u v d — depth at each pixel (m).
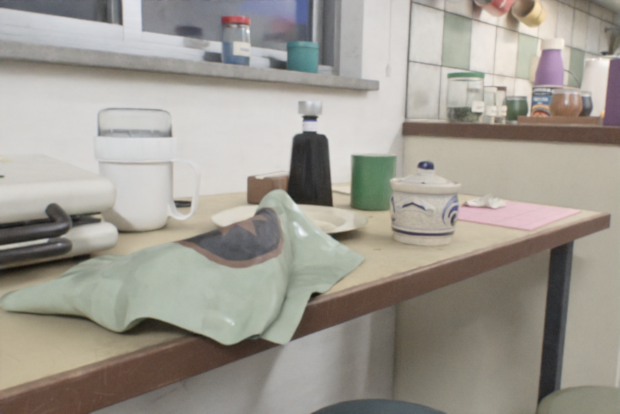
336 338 1.363
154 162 0.675
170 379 0.352
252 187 0.930
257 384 1.193
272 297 0.389
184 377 0.360
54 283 0.383
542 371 0.971
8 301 0.395
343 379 1.402
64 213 0.489
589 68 1.702
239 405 1.164
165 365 0.348
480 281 1.327
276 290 0.395
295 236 0.554
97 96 0.875
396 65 1.402
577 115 1.341
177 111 0.978
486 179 1.292
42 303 0.378
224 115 1.050
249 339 0.395
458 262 0.593
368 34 1.312
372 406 0.815
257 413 1.204
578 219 0.862
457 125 1.323
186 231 0.701
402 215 0.653
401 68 1.418
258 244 0.414
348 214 0.761
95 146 0.672
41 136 0.823
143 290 0.351
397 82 1.413
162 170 0.686
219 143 1.049
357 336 1.422
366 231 0.728
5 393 0.285
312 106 0.856
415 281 0.538
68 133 0.850
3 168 0.539
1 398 0.282
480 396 1.354
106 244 0.548
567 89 1.322
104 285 0.365
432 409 0.814
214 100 1.030
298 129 1.189
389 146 1.421
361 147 1.343
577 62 2.202
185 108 0.989
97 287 0.365
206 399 1.100
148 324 0.384
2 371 0.309
